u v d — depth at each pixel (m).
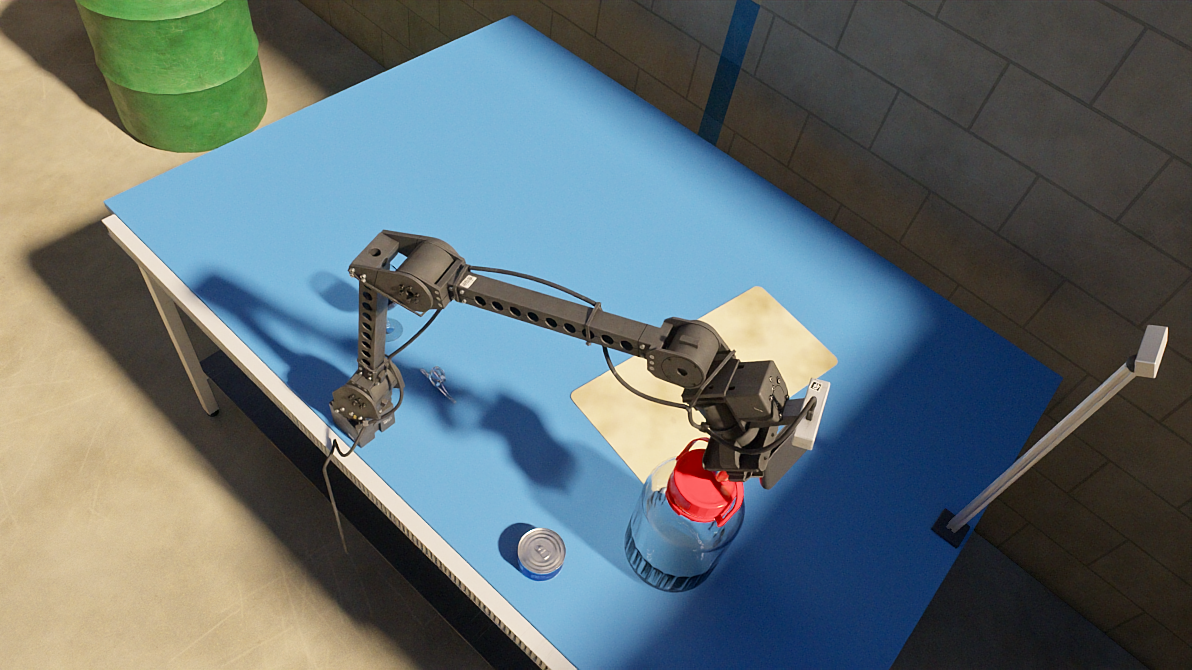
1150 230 1.794
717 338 1.016
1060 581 2.529
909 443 1.736
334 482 2.183
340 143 2.026
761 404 0.980
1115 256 1.879
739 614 1.445
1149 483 2.130
